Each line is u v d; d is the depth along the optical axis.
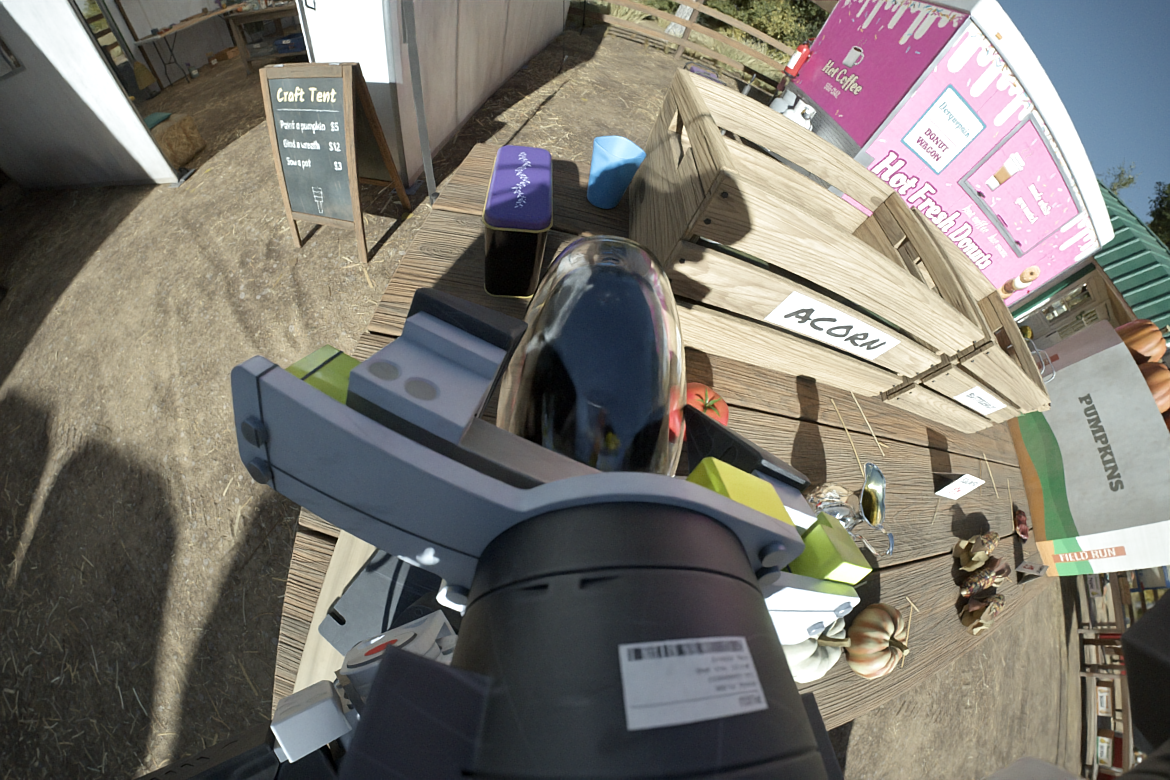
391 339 0.322
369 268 1.360
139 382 0.826
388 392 0.052
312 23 0.745
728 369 0.405
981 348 0.296
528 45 2.672
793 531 0.058
